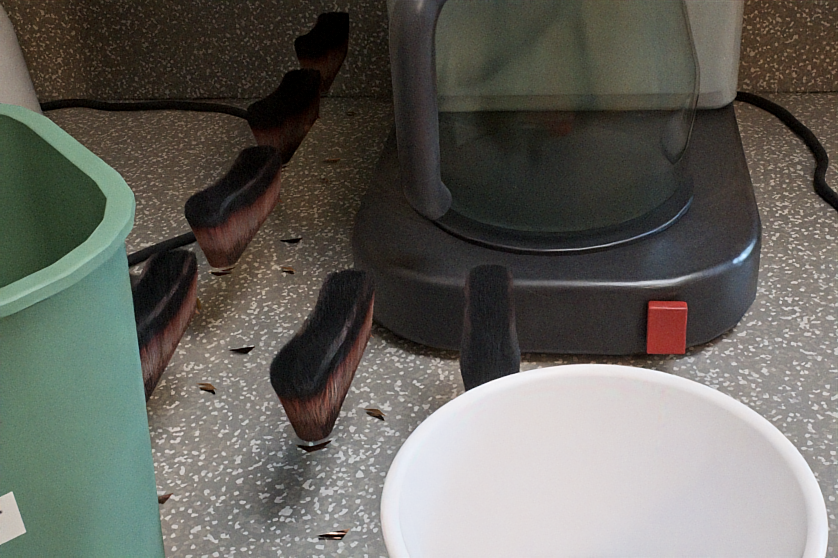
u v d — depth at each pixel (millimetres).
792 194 603
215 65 764
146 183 669
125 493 314
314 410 367
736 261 468
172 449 453
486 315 396
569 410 289
